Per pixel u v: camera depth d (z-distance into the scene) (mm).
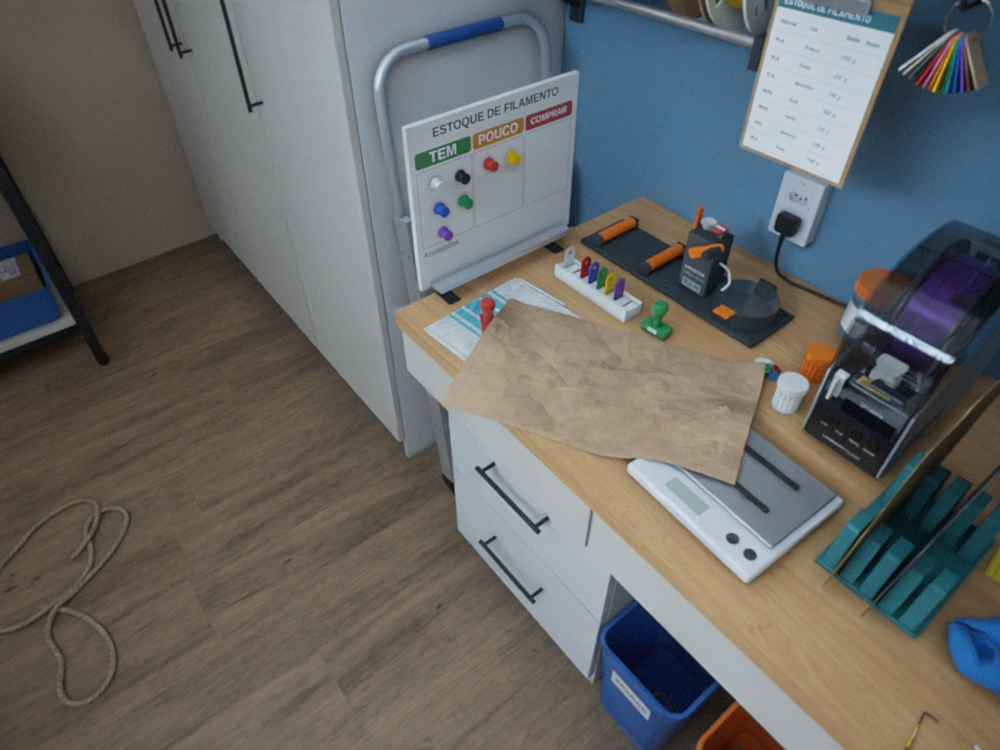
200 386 2181
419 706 1436
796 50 821
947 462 915
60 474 1927
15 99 2184
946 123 936
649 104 1347
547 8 1386
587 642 1327
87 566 1692
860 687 703
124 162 2489
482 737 1387
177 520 1802
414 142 1001
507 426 1017
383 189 1378
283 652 1530
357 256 1511
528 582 1452
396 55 1208
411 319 1175
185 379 2207
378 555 1710
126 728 1418
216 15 1585
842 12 761
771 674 736
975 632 716
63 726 1425
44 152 2313
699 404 988
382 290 1531
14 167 2282
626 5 1045
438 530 1760
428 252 1141
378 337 1634
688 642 868
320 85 1275
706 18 946
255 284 2588
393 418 1823
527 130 1130
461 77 1347
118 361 2281
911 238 1041
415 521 1782
